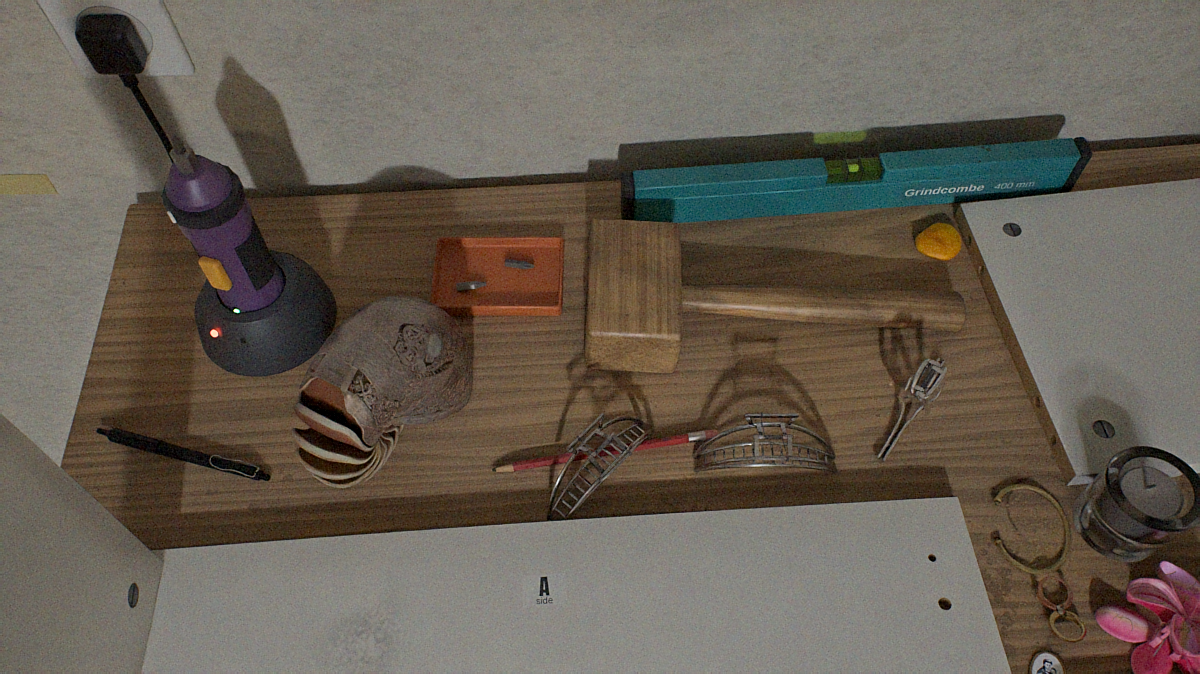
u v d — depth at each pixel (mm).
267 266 747
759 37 806
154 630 664
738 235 867
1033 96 885
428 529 719
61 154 867
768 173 839
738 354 800
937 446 754
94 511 597
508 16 772
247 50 785
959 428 762
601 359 770
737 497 731
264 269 744
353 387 649
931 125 905
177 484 740
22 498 524
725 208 862
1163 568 676
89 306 1049
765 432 761
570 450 702
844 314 789
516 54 804
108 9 737
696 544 693
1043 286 813
